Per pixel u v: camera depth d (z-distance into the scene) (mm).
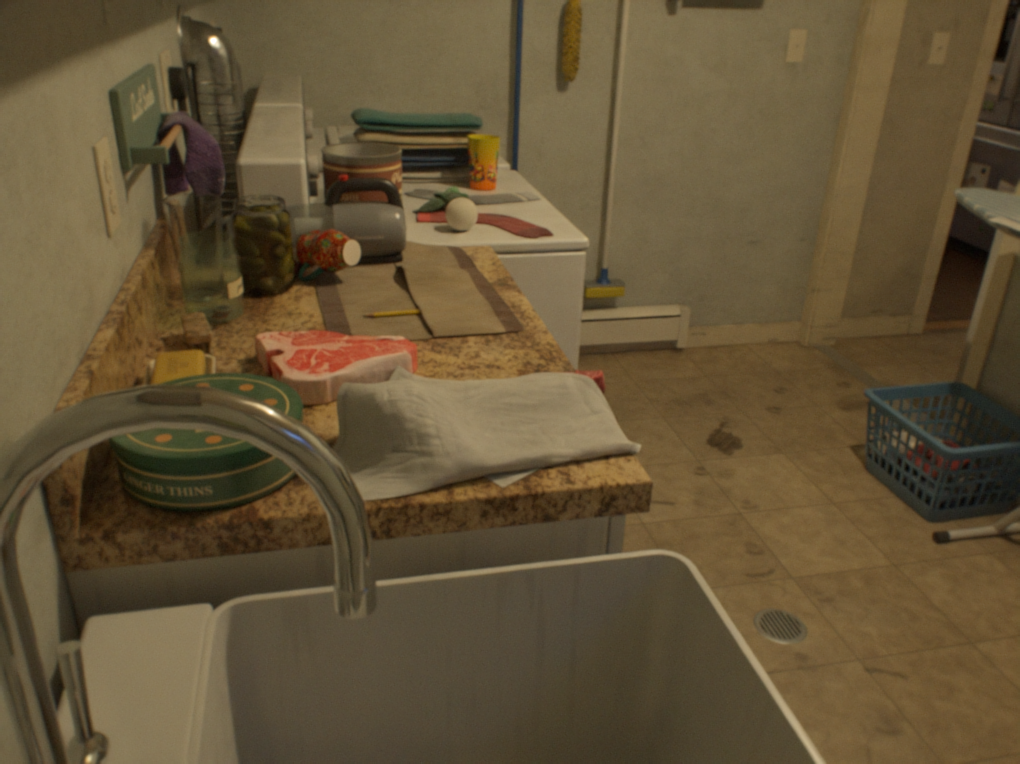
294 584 895
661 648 961
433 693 926
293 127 1899
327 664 881
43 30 887
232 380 981
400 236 1565
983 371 2738
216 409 441
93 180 1048
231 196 2041
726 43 3148
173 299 1393
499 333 1308
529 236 1781
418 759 956
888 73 3257
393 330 1301
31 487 440
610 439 996
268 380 985
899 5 3152
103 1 1158
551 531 939
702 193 3382
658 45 3097
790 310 3708
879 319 3817
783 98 3287
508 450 960
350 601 509
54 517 802
